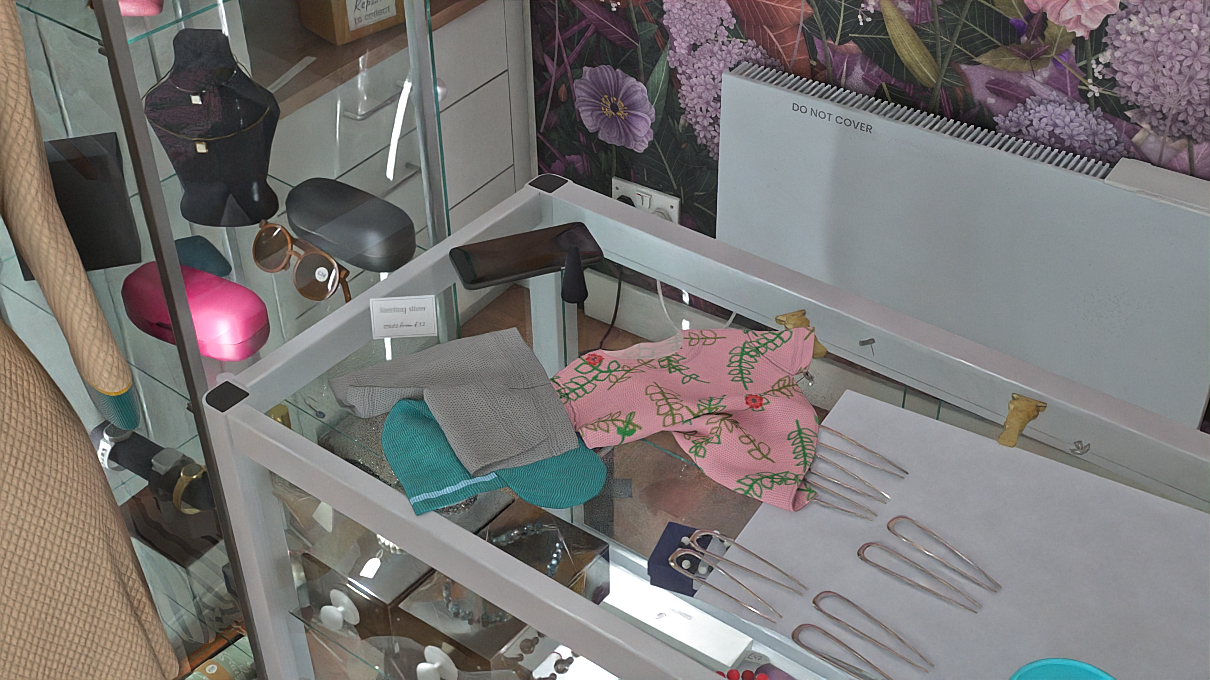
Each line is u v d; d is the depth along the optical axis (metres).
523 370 1.363
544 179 1.646
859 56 2.287
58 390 1.346
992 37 2.141
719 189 2.473
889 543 1.186
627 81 2.586
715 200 2.612
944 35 2.183
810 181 2.354
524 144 2.793
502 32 2.611
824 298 1.456
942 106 2.248
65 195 1.573
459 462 1.260
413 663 1.437
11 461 1.274
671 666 1.087
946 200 2.224
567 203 1.609
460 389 1.317
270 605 1.483
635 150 2.660
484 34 2.568
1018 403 1.307
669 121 2.578
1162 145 2.077
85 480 1.361
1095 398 1.327
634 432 1.276
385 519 1.237
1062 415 1.331
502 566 1.170
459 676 1.392
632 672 1.114
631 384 1.325
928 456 1.269
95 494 1.378
